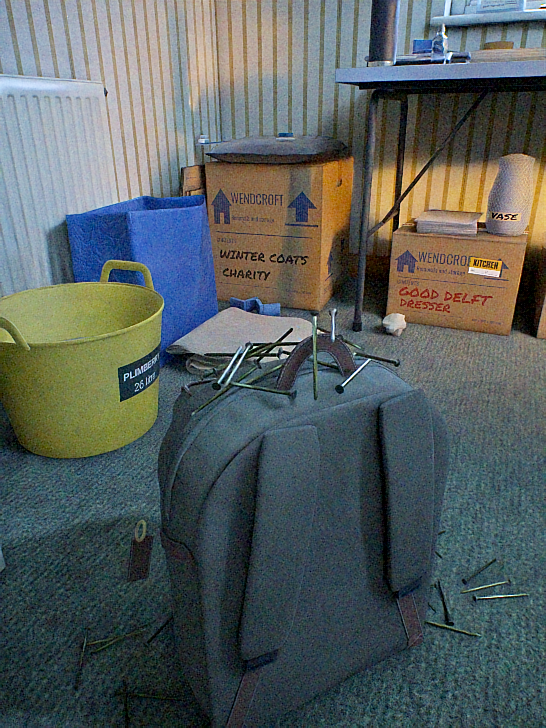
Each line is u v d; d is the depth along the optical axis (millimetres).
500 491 1015
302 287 1932
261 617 511
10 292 1415
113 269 1420
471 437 1184
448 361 1548
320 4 2009
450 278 1721
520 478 1050
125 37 1715
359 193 2225
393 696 659
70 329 1336
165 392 1390
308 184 1778
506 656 707
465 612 769
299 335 1568
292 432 455
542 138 1906
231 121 2313
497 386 1404
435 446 571
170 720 636
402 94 1816
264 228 1893
